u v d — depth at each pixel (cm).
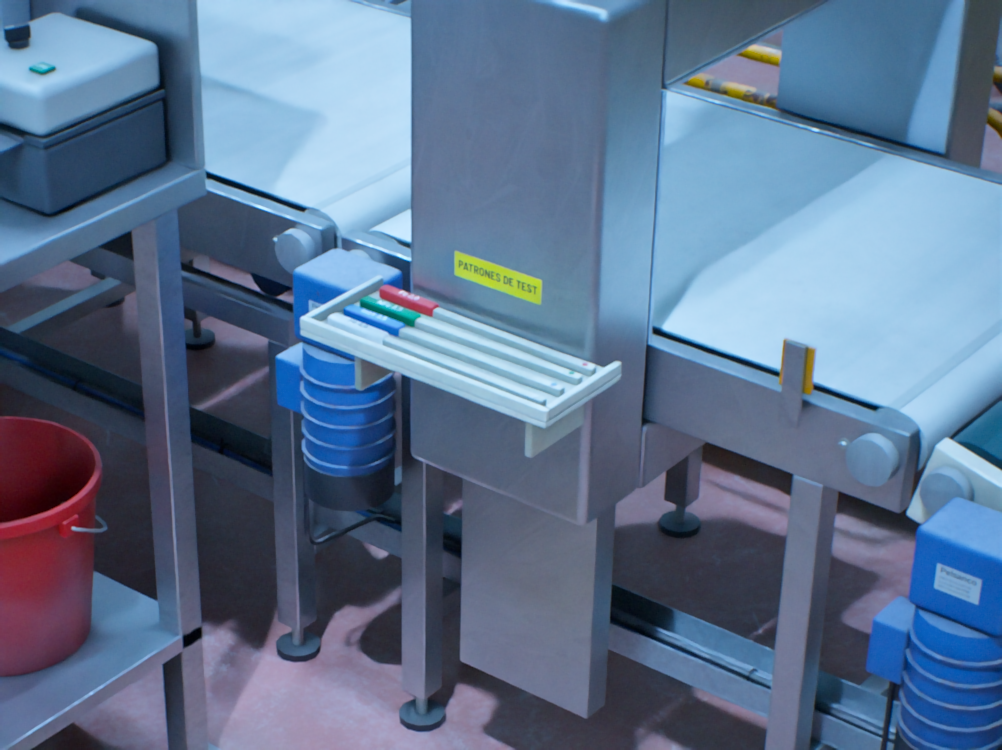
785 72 324.2
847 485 261.7
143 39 268.6
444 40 254.9
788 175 309.1
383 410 294.9
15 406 403.4
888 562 361.2
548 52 246.6
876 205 301.2
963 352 268.3
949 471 251.0
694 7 252.1
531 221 258.1
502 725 327.8
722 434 270.0
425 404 281.0
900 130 316.6
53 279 443.4
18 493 310.1
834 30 316.5
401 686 335.6
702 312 277.1
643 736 325.5
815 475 263.9
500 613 298.8
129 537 368.7
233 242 308.9
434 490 307.6
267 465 343.9
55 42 267.5
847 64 317.4
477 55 252.9
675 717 329.0
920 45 309.2
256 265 307.9
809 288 282.0
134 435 354.4
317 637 343.7
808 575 270.8
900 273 285.1
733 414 267.7
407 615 318.7
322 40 350.5
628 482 277.4
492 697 333.2
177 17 265.8
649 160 255.9
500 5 248.0
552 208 255.4
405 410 301.7
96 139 264.9
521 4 246.2
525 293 263.1
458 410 277.9
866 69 315.9
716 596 353.8
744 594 354.2
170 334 284.1
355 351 264.1
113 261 328.9
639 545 365.7
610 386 266.3
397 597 354.3
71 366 369.9
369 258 293.5
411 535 311.2
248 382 409.8
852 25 314.4
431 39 256.0
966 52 308.0
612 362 264.8
